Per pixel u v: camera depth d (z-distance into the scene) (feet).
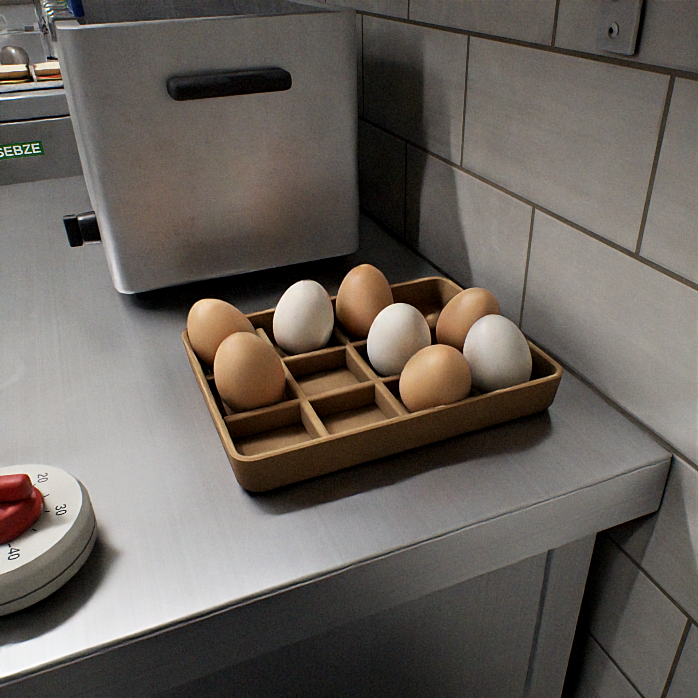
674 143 1.172
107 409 1.491
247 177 1.826
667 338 1.282
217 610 1.047
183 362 1.651
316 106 1.807
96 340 1.753
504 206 1.684
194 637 1.054
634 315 1.350
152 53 1.601
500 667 1.542
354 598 1.157
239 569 1.103
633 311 1.350
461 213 1.883
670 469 1.349
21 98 4.642
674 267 1.230
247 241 1.911
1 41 5.679
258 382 1.346
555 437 1.372
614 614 1.626
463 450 1.344
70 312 1.890
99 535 1.174
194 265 1.885
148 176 1.728
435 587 1.230
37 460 1.349
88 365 1.649
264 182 1.850
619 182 1.310
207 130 1.730
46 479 1.160
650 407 1.364
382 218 2.390
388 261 2.136
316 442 1.221
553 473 1.281
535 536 1.274
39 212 2.607
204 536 1.166
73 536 1.061
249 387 1.344
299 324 1.539
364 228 2.383
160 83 1.638
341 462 1.274
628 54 1.195
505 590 1.404
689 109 1.129
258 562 1.114
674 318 1.256
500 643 1.494
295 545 1.144
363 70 2.273
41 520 1.078
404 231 2.247
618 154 1.297
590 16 1.287
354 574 1.128
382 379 1.448
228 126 1.745
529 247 1.625
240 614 1.069
